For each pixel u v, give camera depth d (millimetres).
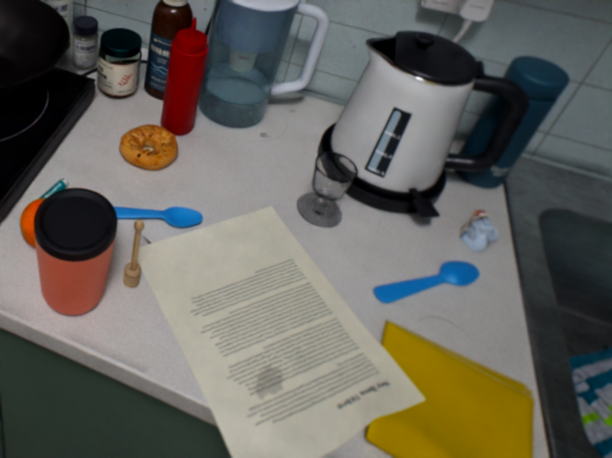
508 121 811
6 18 1032
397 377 666
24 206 819
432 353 690
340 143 893
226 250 788
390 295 751
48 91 951
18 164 819
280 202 864
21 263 748
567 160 977
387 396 647
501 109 855
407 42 822
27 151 840
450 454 601
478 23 911
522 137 858
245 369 665
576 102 923
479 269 803
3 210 777
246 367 667
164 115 949
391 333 705
